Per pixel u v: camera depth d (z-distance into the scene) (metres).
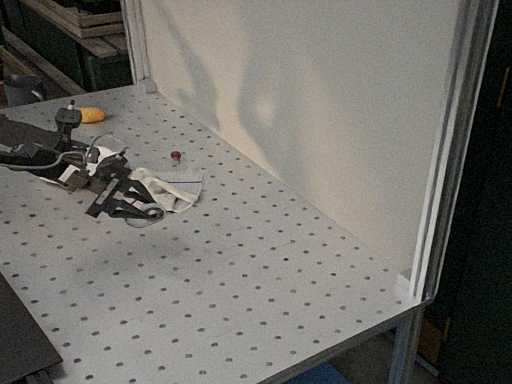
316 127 1.691
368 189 1.622
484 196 1.769
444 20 1.248
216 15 1.854
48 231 1.674
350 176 1.658
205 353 1.389
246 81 1.865
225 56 1.900
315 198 1.820
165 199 1.776
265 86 1.801
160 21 2.119
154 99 2.284
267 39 1.711
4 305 1.418
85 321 1.440
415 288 1.559
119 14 2.551
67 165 1.520
